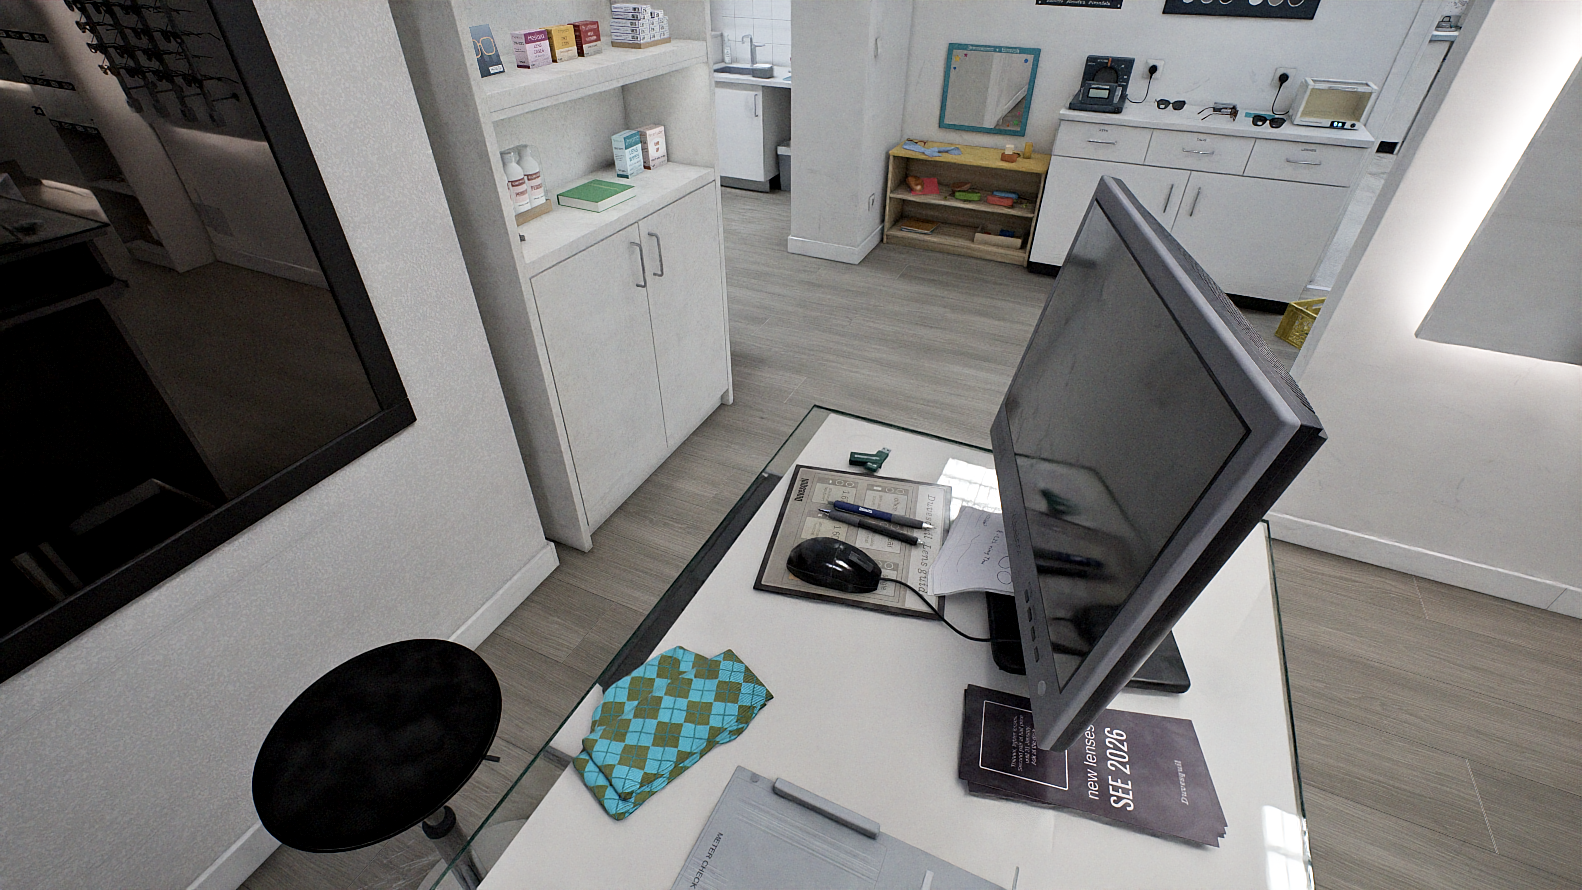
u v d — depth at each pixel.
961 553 0.825
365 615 1.585
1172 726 0.661
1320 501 2.176
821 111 3.717
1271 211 3.320
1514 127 1.554
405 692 1.033
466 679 1.050
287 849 1.514
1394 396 1.935
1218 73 3.496
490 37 1.615
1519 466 1.903
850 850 0.573
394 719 0.999
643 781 0.609
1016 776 0.620
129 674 1.184
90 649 1.124
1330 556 2.228
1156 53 3.556
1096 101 3.436
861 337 3.383
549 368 1.844
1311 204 3.242
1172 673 0.695
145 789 1.254
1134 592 0.474
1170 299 0.516
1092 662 0.509
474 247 1.677
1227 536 0.416
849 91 3.602
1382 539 2.157
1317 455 2.105
